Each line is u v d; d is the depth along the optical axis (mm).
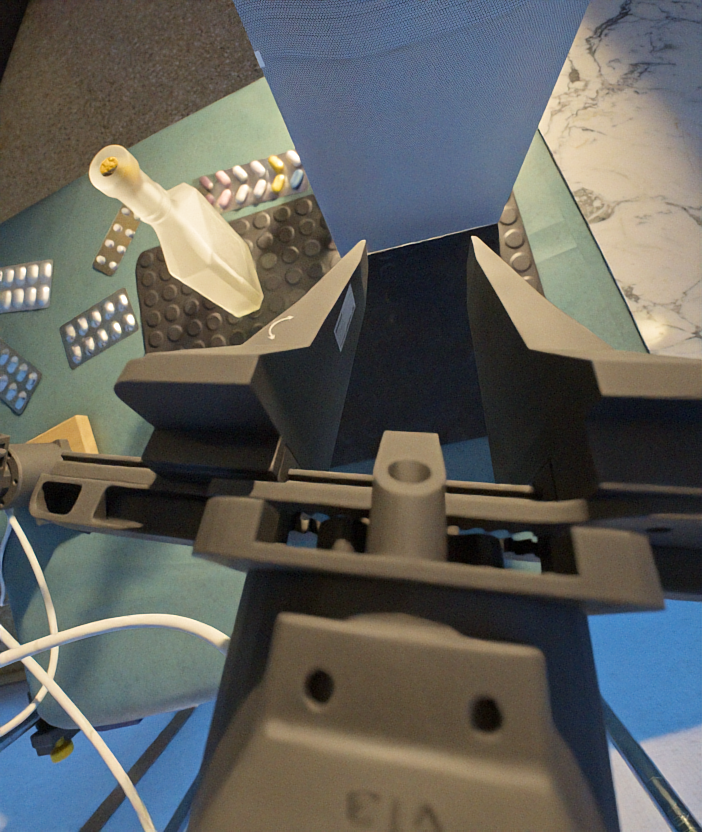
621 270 297
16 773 618
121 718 356
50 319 402
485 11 131
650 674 402
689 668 389
